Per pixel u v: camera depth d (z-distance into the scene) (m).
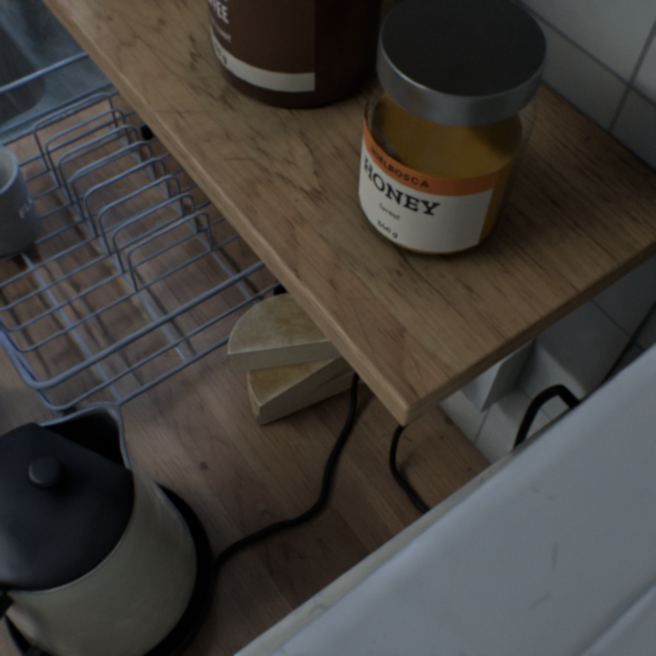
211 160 0.413
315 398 0.798
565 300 0.369
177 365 0.828
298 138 0.421
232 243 0.910
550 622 0.104
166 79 0.443
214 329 0.851
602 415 0.119
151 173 0.964
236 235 0.886
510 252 0.383
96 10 0.473
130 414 0.799
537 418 0.650
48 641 0.589
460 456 0.778
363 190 0.373
